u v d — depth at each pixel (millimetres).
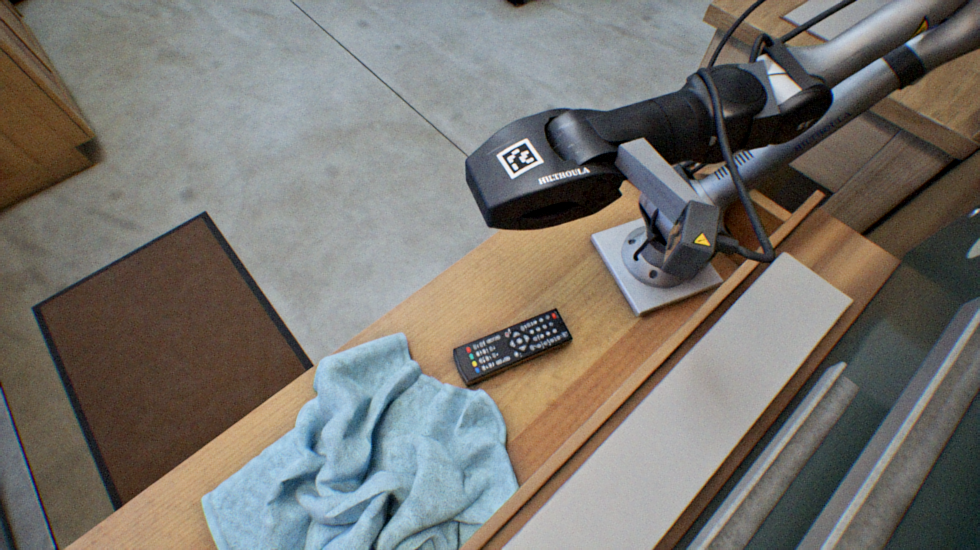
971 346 211
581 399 609
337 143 1900
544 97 2042
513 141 396
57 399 1374
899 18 412
